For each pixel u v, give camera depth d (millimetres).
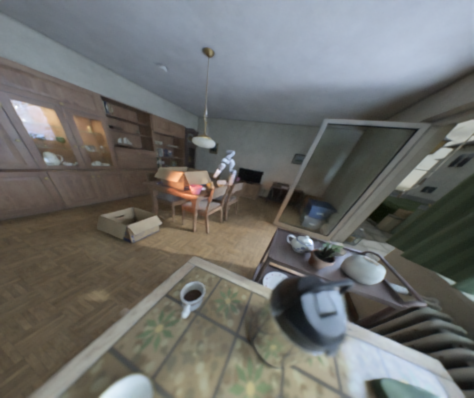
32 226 1406
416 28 809
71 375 301
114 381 303
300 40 1009
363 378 372
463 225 502
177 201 1831
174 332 400
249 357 375
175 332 400
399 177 1562
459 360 454
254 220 2440
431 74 1111
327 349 244
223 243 1653
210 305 487
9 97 1236
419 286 743
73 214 1723
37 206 1567
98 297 890
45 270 1000
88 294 897
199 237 1691
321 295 281
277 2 797
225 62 1383
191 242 1574
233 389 319
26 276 941
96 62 1801
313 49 1065
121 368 322
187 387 311
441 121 1203
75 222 1579
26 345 650
